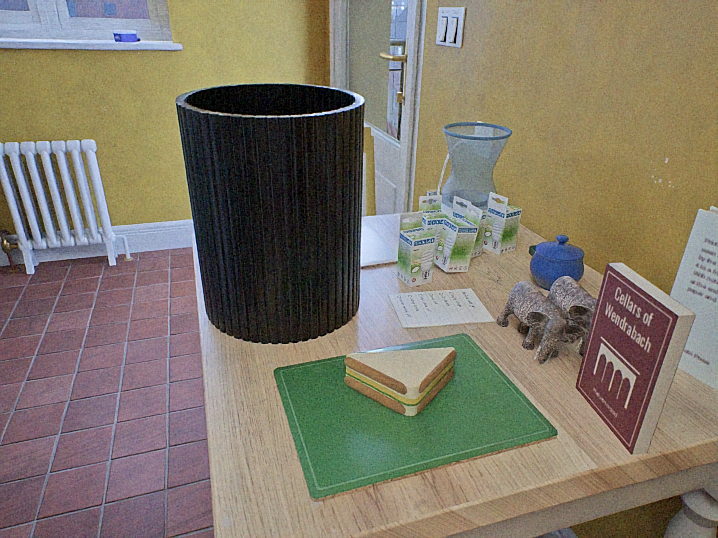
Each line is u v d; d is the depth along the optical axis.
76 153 2.409
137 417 1.685
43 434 1.616
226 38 2.503
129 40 2.401
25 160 2.471
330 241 0.703
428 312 0.830
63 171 2.415
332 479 0.528
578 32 0.977
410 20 1.617
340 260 0.732
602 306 0.608
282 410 0.626
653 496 0.694
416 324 0.798
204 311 0.825
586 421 0.620
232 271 0.703
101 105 2.466
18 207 2.473
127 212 2.710
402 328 0.791
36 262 2.621
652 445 0.589
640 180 0.881
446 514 0.508
